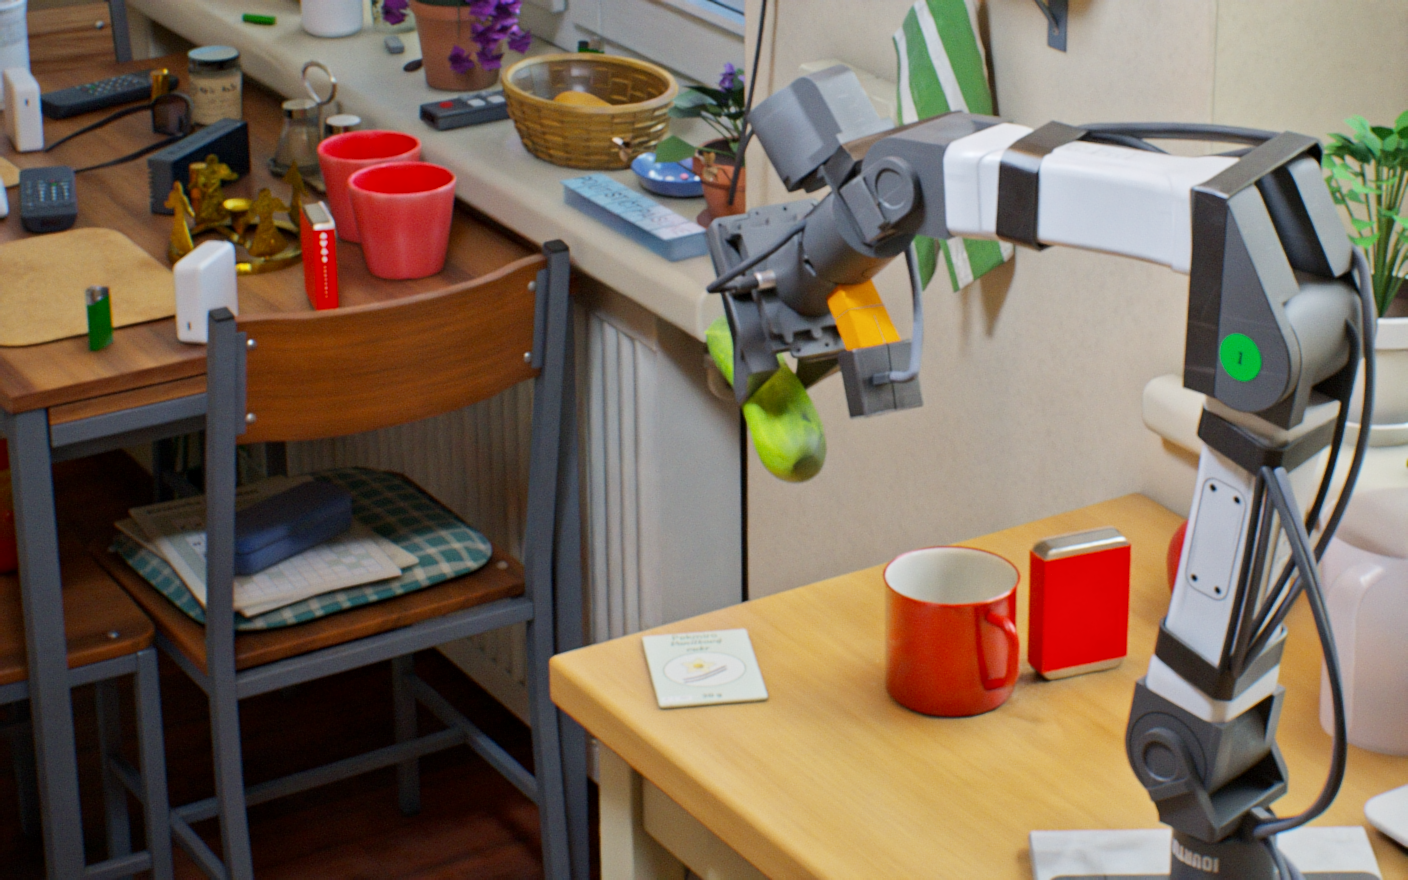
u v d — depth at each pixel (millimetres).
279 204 3205
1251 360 1688
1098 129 1808
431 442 3668
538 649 3276
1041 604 2152
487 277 3038
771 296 1963
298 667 3119
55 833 3046
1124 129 1801
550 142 3252
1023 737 2097
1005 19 2519
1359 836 1955
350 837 3620
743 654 2200
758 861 1995
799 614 2269
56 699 3006
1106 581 2165
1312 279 1720
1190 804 1801
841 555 2889
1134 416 2471
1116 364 2478
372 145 3344
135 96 3756
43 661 2987
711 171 2903
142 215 3374
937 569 2178
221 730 3089
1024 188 1785
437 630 3200
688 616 3276
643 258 3010
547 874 3352
